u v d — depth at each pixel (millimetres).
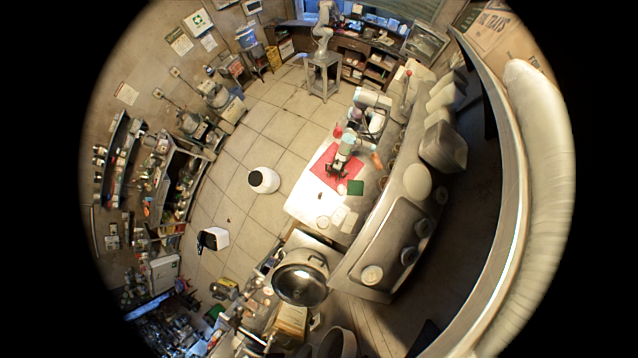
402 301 230
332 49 1389
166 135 855
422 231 270
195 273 1272
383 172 814
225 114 1437
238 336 435
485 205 166
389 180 331
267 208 1583
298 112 1844
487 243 119
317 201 776
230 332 429
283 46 1756
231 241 1471
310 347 274
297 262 504
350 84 1980
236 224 1524
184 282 1036
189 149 1476
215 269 1347
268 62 1714
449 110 299
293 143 1748
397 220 309
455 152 276
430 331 81
